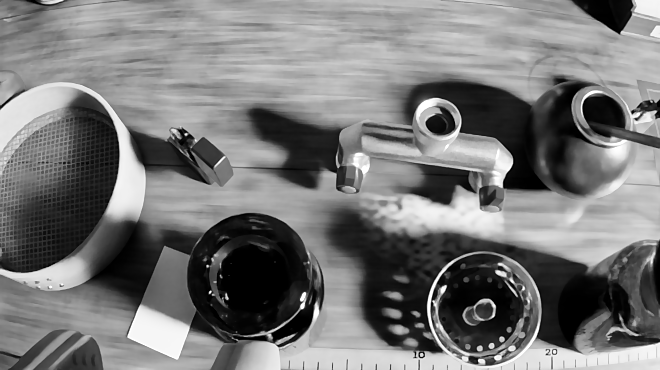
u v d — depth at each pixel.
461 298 0.356
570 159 0.333
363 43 0.446
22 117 0.397
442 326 0.349
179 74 0.436
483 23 0.457
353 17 0.457
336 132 0.415
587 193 0.345
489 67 0.439
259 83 0.432
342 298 0.369
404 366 0.351
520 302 0.353
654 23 0.429
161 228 0.387
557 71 0.439
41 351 0.089
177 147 0.371
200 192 0.397
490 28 0.455
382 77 0.434
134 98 0.428
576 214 0.391
